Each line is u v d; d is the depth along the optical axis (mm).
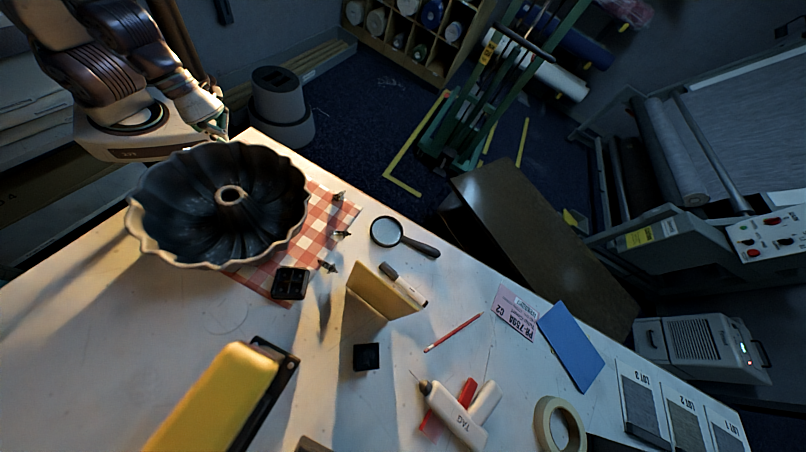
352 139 1871
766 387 1357
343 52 2273
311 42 2145
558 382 528
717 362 1344
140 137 548
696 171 1589
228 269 376
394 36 2474
